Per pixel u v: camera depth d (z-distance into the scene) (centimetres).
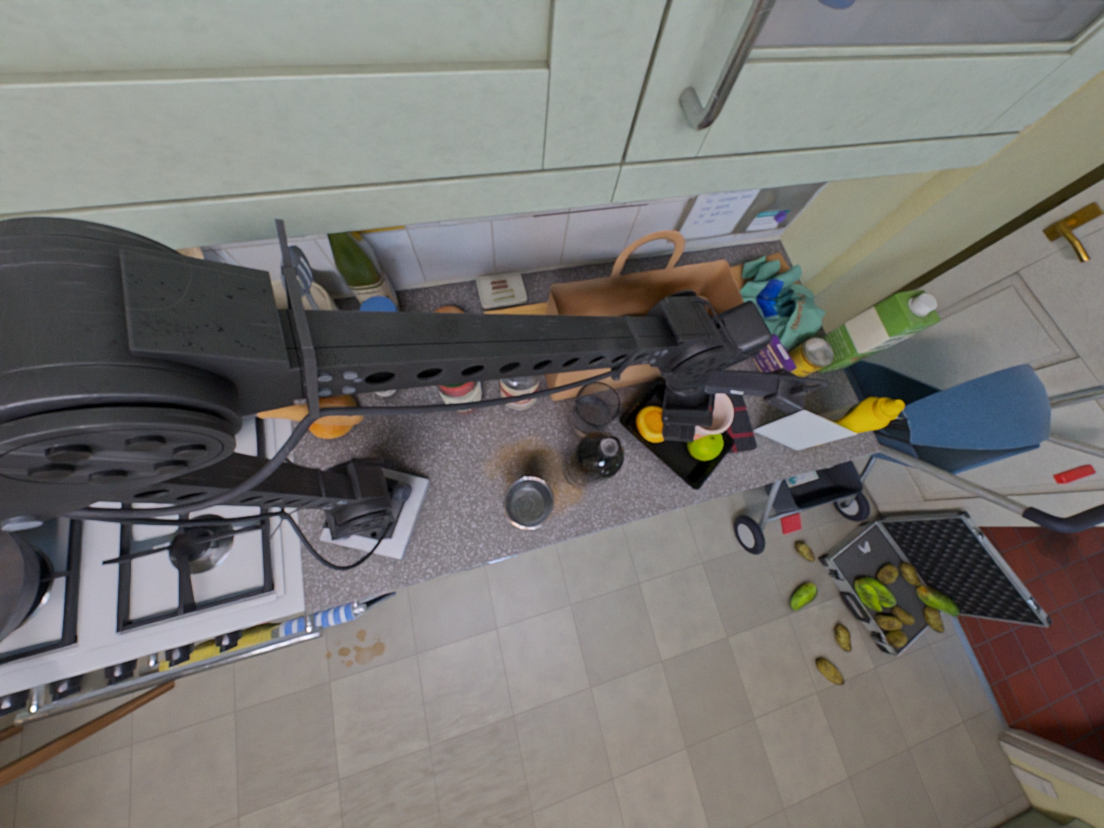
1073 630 173.3
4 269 11.6
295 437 19.9
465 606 143.5
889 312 68.5
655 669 145.9
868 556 163.4
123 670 60.1
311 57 17.8
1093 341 102.1
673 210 77.0
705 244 91.2
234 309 14.9
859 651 157.9
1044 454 118.1
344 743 127.0
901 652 153.1
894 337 70.0
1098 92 68.3
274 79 17.7
